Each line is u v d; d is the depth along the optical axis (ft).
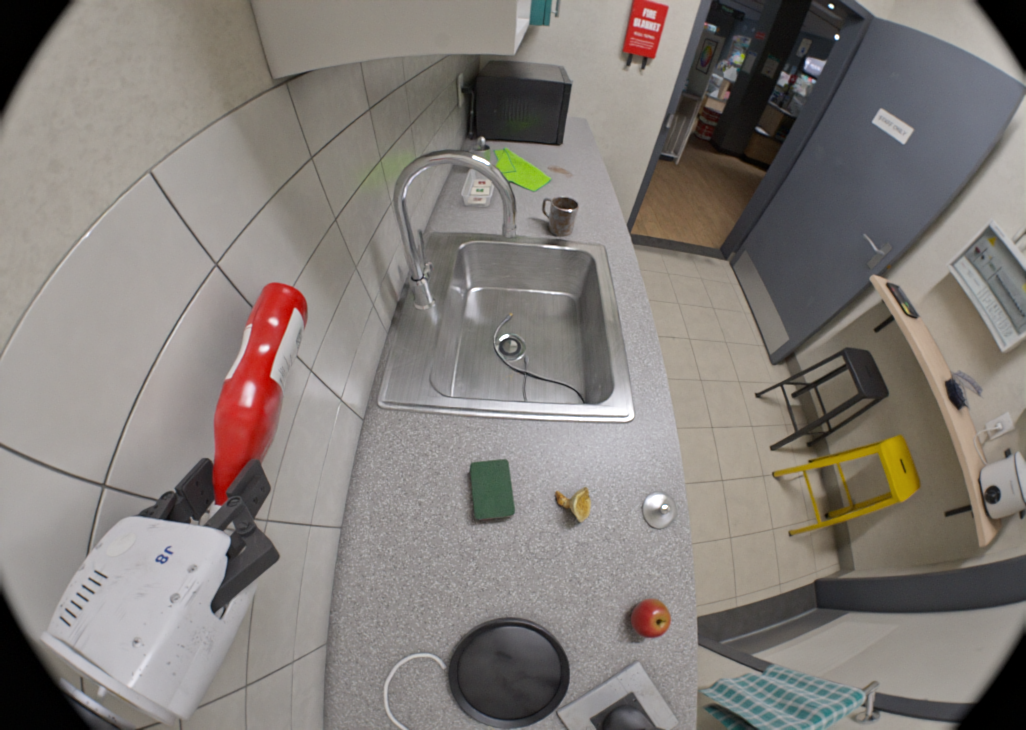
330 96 1.002
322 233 1.200
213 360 0.686
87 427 0.302
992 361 1.663
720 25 22.908
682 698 1.030
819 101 3.805
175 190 0.475
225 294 0.715
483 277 3.065
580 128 4.613
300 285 1.098
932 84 1.530
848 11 2.212
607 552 1.491
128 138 0.314
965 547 1.532
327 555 1.259
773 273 5.914
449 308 2.439
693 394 5.416
